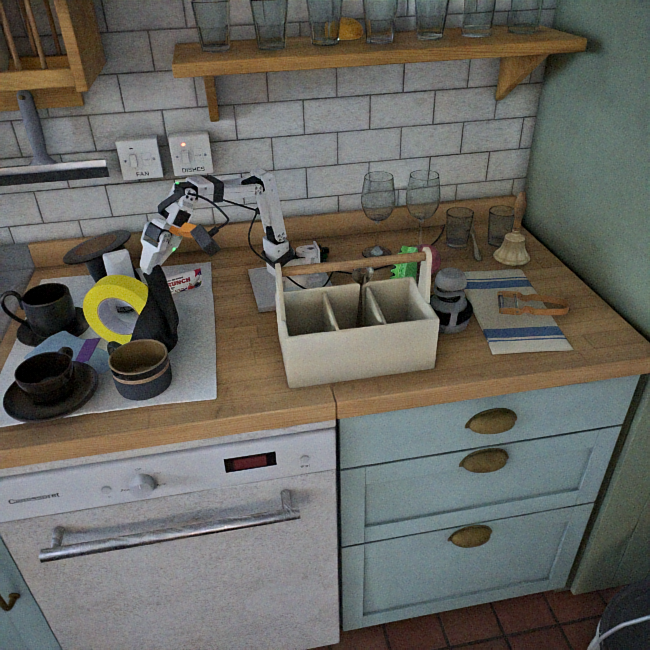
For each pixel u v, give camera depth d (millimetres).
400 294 1106
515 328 1125
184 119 1275
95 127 1251
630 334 1105
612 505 1333
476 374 1019
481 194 1509
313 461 1049
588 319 1149
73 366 968
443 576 1393
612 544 1428
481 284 1263
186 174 1305
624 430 1230
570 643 1516
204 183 1021
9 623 1192
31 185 1293
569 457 1227
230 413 953
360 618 1414
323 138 1354
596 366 1034
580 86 1233
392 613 1428
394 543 1269
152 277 1059
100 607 1176
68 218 1348
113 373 958
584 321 1144
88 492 990
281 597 1273
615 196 1166
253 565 1192
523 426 1134
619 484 1292
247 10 1182
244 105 1282
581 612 1583
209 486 1036
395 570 1341
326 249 1237
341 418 991
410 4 1231
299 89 1284
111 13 1142
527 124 1426
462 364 1043
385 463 1123
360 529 1220
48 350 1084
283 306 971
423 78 1320
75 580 1116
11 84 997
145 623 1234
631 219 1127
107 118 1246
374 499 1186
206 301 1233
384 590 1379
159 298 1062
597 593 1626
